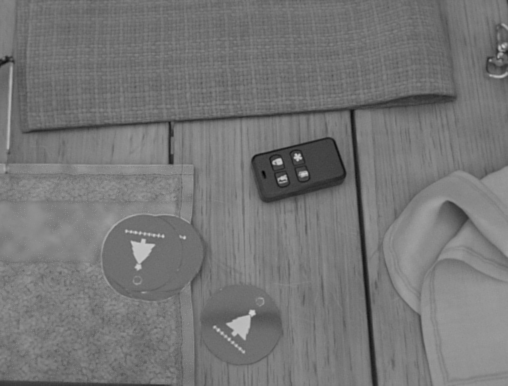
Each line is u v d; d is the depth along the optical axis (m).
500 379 0.463
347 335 0.469
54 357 0.451
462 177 0.489
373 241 0.492
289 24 0.539
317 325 0.471
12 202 0.484
